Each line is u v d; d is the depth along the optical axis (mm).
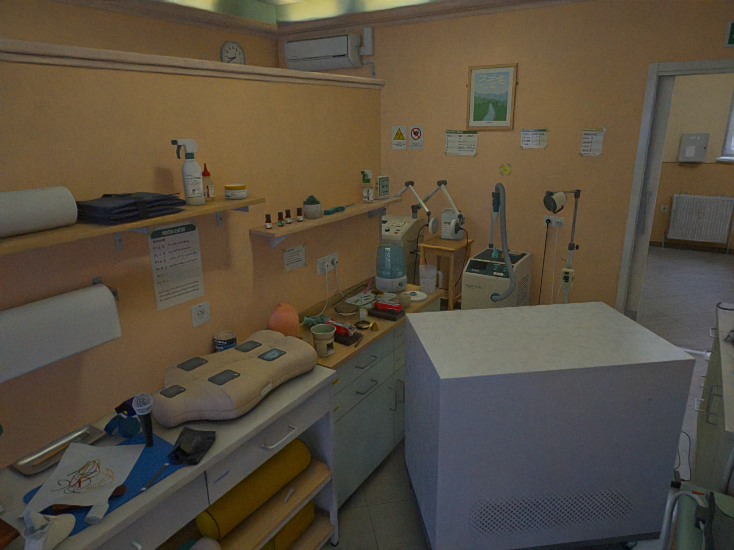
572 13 3752
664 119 3659
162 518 1366
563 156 4046
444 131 4525
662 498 2037
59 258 1476
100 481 1360
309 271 2491
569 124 3961
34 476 1390
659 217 7028
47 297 1464
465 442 1831
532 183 4233
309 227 2202
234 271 2068
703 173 6622
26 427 1469
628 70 3657
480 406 1793
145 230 1520
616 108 3760
